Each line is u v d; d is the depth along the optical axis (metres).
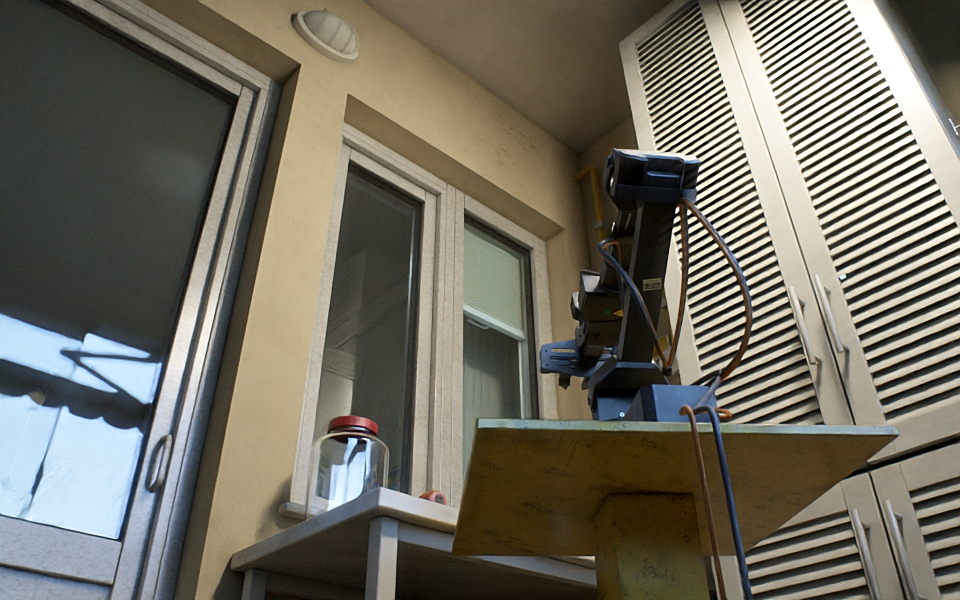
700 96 2.467
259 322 1.539
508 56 2.528
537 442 0.721
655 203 0.866
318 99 1.977
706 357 1.571
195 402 1.464
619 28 2.441
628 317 0.914
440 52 2.508
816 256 1.452
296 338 1.587
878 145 1.442
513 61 2.545
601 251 0.905
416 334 2.038
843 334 1.346
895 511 1.159
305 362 1.576
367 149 2.181
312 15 2.025
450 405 1.957
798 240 1.512
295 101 1.911
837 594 1.187
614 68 2.576
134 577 1.263
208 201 1.748
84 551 1.227
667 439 0.722
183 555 1.309
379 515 1.028
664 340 2.210
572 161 2.850
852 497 1.219
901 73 1.459
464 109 2.470
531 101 2.693
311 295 1.668
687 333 1.622
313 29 2.030
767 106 1.699
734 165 1.713
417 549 1.063
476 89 2.584
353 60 2.145
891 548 1.150
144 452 1.379
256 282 1.578
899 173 1.571
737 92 1.789
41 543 1.186
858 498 1.211
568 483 0.814
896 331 1.275
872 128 1.619
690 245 1.903
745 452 0.755
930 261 1.397
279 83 2.040
